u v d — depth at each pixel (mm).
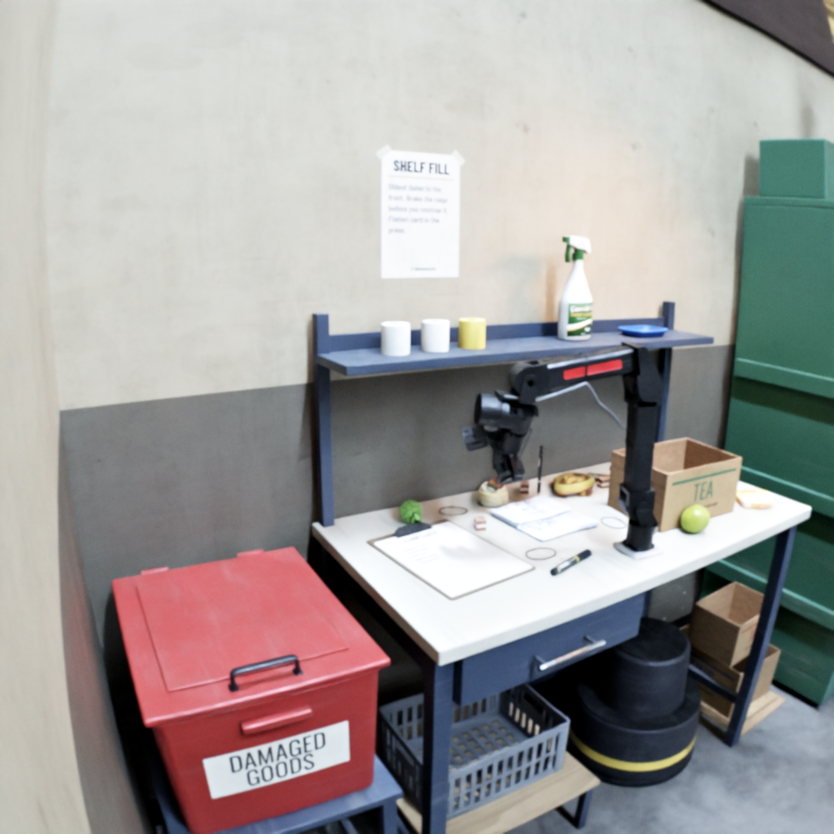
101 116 1148
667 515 1506
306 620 1188
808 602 1983
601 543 1468
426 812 1227
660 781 1735
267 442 1485
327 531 1531
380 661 1078
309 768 1076
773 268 2013
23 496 406
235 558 1434
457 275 1626
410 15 1403
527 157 1648
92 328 1242
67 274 1193
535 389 1274
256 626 1161
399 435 1650
